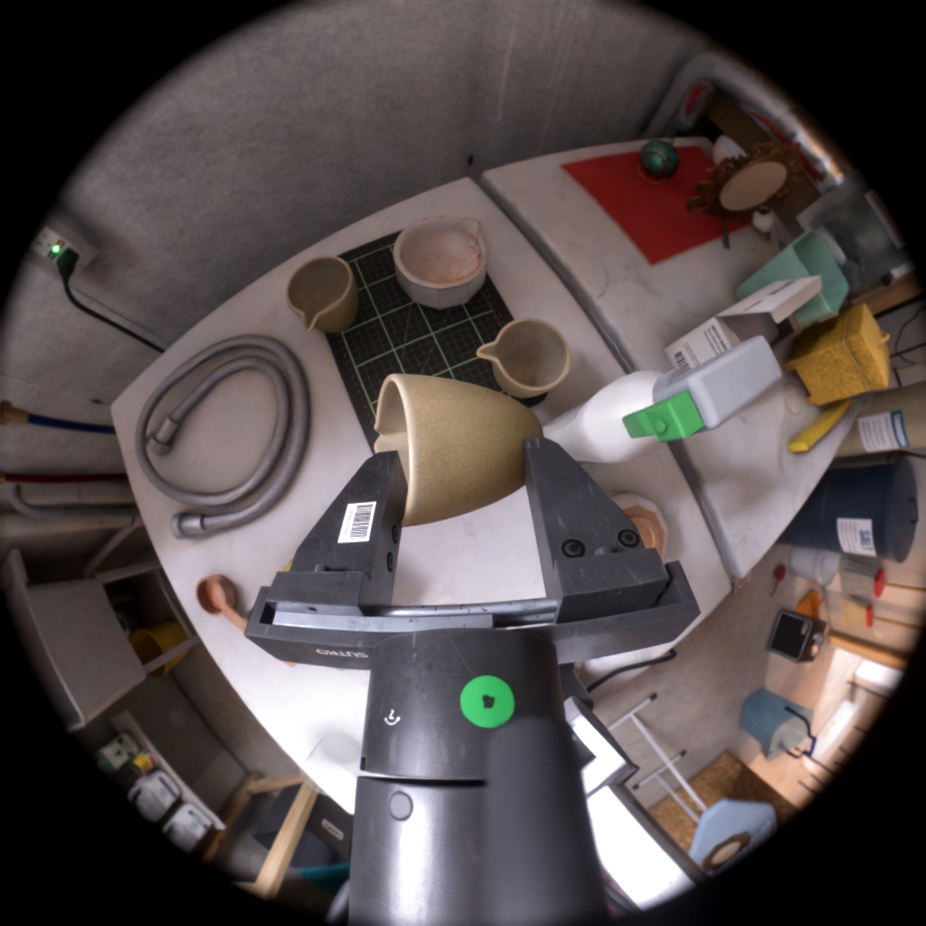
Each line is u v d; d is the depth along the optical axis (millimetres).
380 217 407
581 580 93
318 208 464
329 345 384
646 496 393
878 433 668
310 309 360
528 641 79
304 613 99
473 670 69
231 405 373
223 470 365
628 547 107
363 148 394
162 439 339
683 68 344
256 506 349
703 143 485
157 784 587
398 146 422
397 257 330
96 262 253
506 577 375
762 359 119
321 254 397
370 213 544
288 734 336
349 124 338
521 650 76
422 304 377
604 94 437
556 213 425
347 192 466
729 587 390
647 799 1257
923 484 650
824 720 1359
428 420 138
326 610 97
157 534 349
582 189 434
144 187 227
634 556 97
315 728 340
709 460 404
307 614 99
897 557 634
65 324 275
